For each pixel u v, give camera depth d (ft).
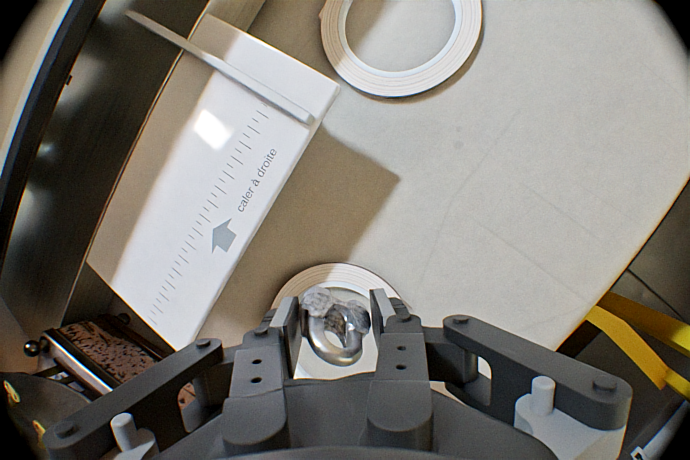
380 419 0.183
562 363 0.256
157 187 0.664
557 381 0.233
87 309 0.829
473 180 0.697
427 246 0.725
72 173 0.728
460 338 0.333
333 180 0.771
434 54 0.706
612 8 0.608
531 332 0.679
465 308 0.710
